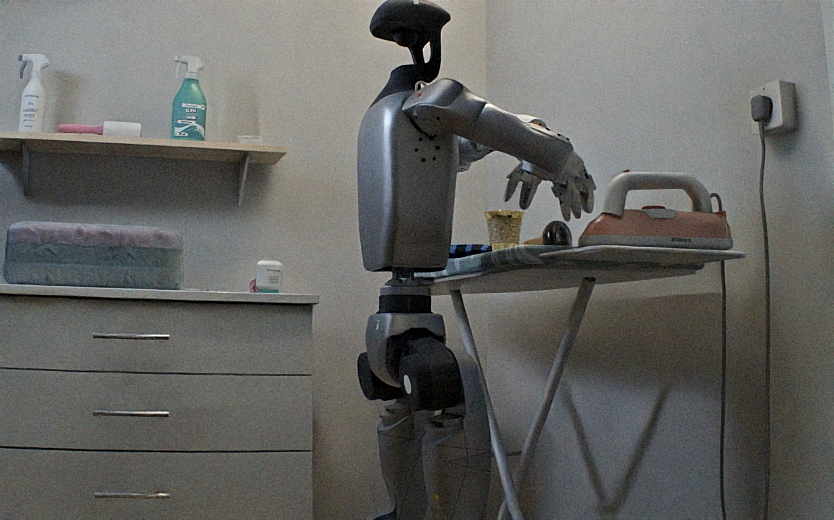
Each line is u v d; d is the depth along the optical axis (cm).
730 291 161.7
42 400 181.1
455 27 273.4
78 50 233.1
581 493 209.8
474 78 273.9
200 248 240.7
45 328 182.9
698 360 170.0
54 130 229.2
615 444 196.9
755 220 155.6
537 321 236.8
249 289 226.8
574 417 215.4
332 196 255.0
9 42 226.2
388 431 156.4
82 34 233.8
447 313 263.8
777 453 146.0
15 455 177.6
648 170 189.6
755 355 153.8
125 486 185.5
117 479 185.1
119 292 188.3
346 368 251.8
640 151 192.8
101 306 187.7
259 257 246.2
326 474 246.8
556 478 222.1
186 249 239.3
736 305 159.8
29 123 214.6
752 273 155.8
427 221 143.4
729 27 163.2
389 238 142.9
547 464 227.2
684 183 148.4
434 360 135.5
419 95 140.5
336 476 247.7
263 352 199.4
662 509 177.6
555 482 222.5
